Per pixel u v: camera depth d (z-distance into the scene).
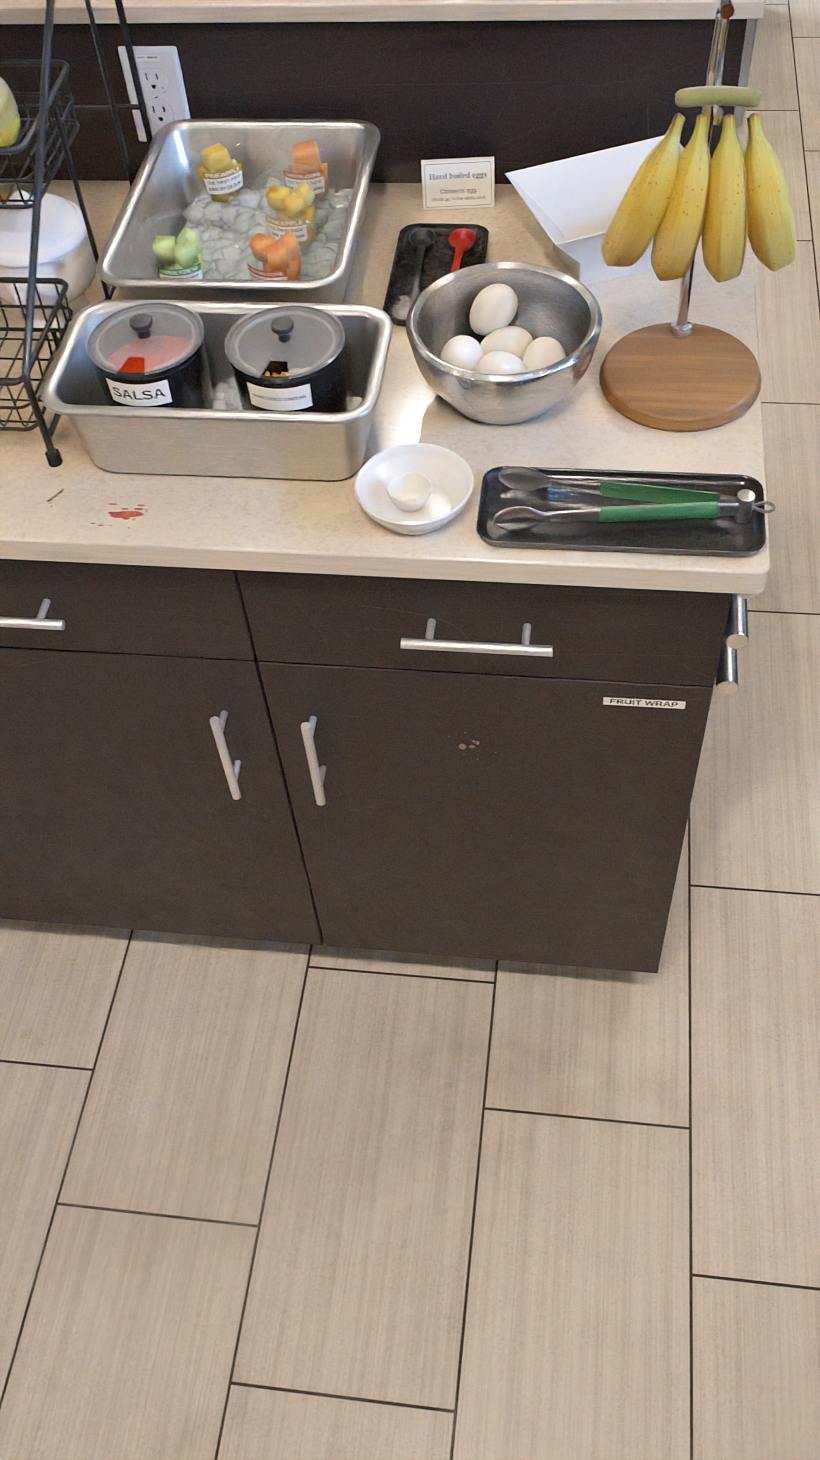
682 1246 1.750
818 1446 1.600
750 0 1.374
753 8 1.379
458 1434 1.633
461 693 1.418
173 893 1.865
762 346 2.865
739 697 2.293
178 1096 1.921
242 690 1.463
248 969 2.038
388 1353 1.694
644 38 1.436
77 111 1.587
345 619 1.345
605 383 1.333
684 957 2.002
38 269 1.392
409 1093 1.901
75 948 2.080
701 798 2.173
